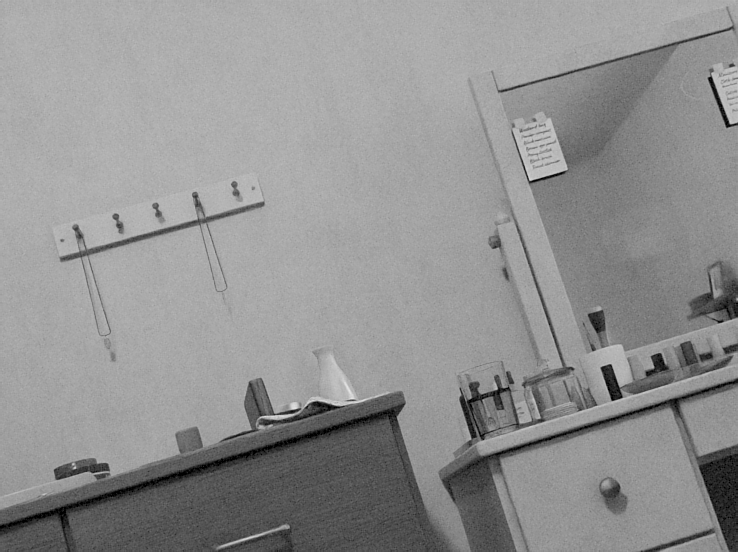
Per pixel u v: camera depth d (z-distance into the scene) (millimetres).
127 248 2155
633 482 1655
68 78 2216
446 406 2127
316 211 2189
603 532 1638
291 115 2225
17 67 2215
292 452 1618
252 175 2180
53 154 2184
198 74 2232
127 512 1589
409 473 1638
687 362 1967
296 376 2123
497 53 2273
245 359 2124
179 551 1582
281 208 2186
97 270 2143
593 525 1639
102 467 1778
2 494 2053
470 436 1960
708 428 1676
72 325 2120
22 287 2129
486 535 1856
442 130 2235
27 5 2241
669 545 1657
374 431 1630
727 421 1680
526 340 2160
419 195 2206
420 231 2192
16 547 1572
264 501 1602
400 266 2176
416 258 2180
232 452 1598
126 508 1590
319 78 2243
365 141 2222
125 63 2228
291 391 2117
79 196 2170
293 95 2233
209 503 1598
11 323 2115
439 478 2099
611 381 1891
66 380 2099
